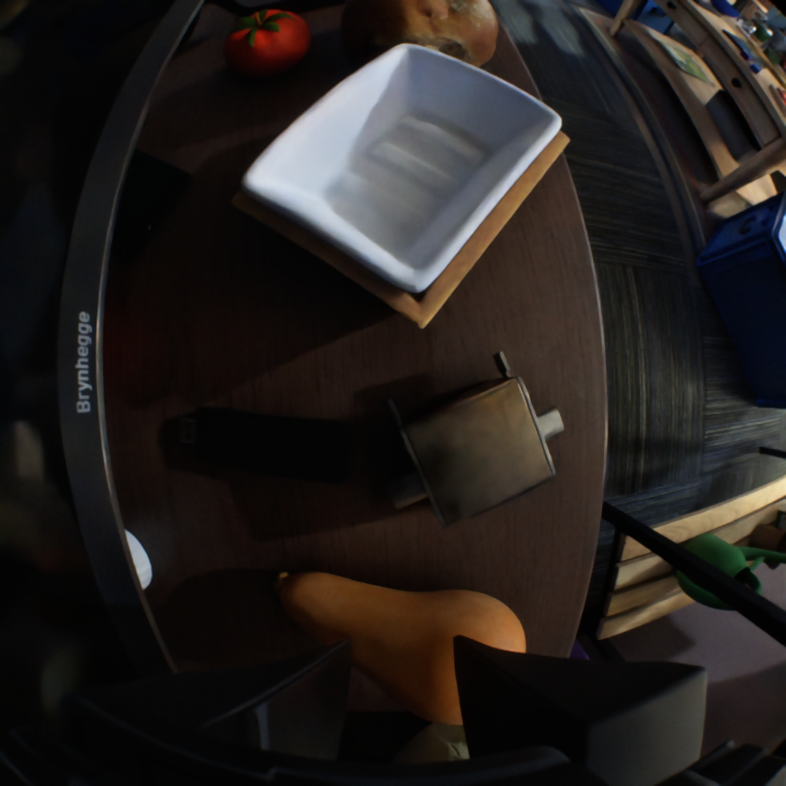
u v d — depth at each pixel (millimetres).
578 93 601
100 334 91
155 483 158
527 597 149
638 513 684
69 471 75
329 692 59
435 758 107
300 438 141
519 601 150
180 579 162
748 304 495
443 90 101
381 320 145
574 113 613
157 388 154
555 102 614
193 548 159
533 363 142
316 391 149
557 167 133
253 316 148
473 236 105
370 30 97
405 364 146
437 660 95
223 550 158
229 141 143
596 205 638
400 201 118
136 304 153
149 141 145
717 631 404
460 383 145
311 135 99
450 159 116
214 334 150
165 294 151
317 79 136
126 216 146
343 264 108
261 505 154
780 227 287
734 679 246
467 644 71
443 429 117
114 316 154
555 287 138
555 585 148
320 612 121
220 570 159
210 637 164
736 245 445
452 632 102
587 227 646
